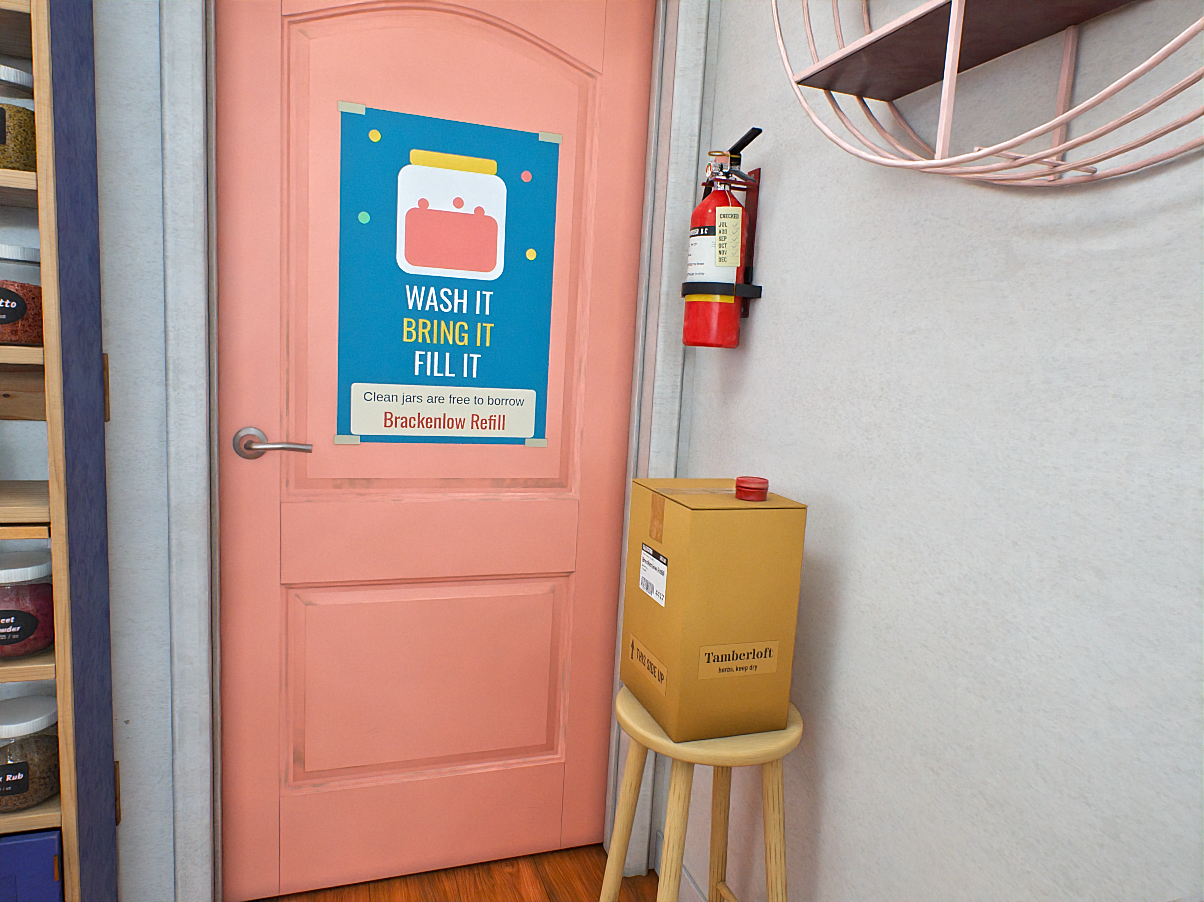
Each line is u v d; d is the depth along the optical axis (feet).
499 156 5.323
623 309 5.772
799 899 4.326
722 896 4.749
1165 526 2.461
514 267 5.465
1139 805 2.531
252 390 5.028
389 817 5.750
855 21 3.939
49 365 3.644
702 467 5.492
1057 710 2.817
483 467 5.602
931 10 2.688
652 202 5.599
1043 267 2.890
